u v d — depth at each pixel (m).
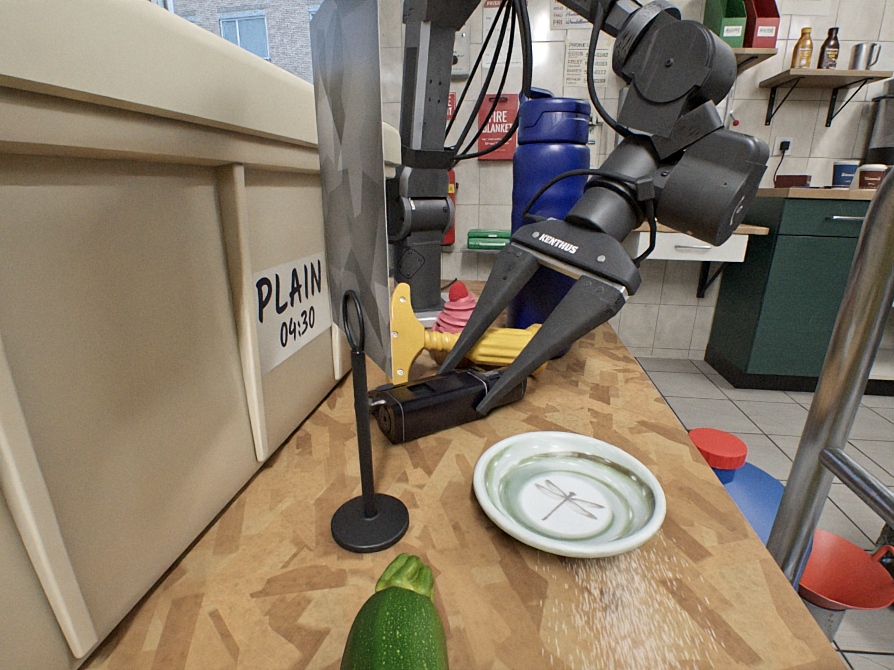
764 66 1.924
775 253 1.775
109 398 0.154
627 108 0.319
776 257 1.779
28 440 0.119
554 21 1.983
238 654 0.158
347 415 0.334
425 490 0.250
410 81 0.482
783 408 1.848
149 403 0.173
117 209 0.151
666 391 2.014
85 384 0.144
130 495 0.165
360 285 0.174
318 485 0.254
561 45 2.015
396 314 0.371
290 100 0.225
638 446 0.294
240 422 0.237
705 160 0.295
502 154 2.137
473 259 2.398
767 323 1.869
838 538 0.894
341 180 0.175
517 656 0.159
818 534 0.914
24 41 0.098
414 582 0.159
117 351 0.156
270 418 0.268
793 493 0.300
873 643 0.851
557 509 0.222
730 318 2.117
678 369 2.264
